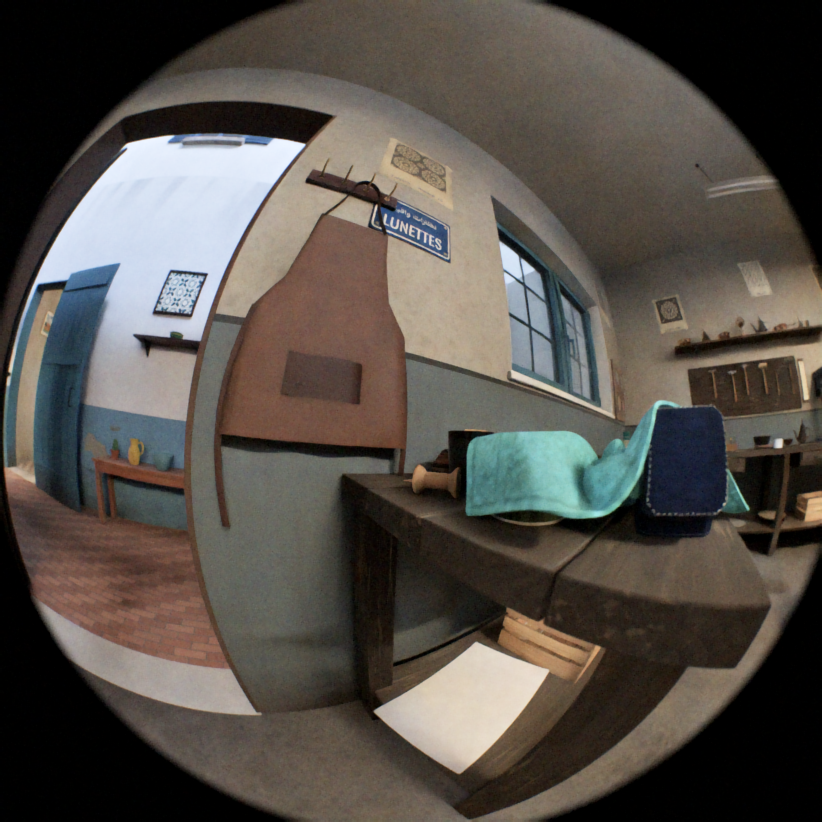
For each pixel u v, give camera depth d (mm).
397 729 226
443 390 666
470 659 491
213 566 321
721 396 1071
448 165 821
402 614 541
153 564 676
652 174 674
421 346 637
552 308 1418
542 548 152
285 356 410
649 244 1437
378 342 522
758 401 659
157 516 1103
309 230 478
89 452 723
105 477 819
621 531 156
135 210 737
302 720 262
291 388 415
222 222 1438
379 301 528
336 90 478
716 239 736
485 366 769
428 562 600
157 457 1048
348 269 490
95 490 717
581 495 160
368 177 576
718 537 73
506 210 1073
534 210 1313
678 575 64
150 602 417
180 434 1323
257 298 418
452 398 681
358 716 336
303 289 432
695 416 110
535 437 210
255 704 237
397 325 547
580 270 1678
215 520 344
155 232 1004
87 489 650
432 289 675
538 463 183
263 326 387
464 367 716
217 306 368
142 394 1126
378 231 587
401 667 461
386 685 376
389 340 533
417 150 718
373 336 518
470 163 943
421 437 617
